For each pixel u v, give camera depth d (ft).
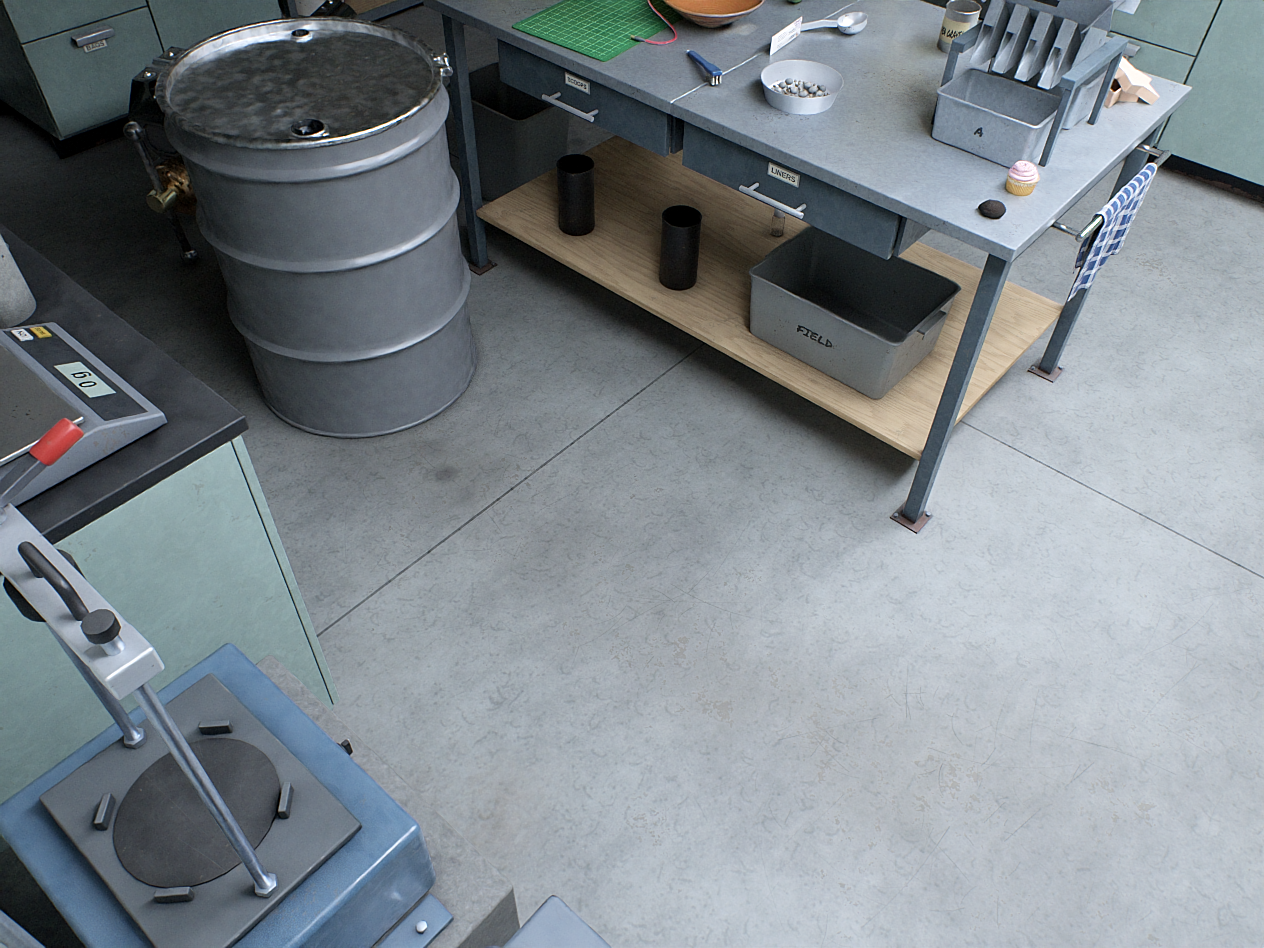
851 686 7.310
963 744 7.017
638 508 8.436
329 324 8.006
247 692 4.715
